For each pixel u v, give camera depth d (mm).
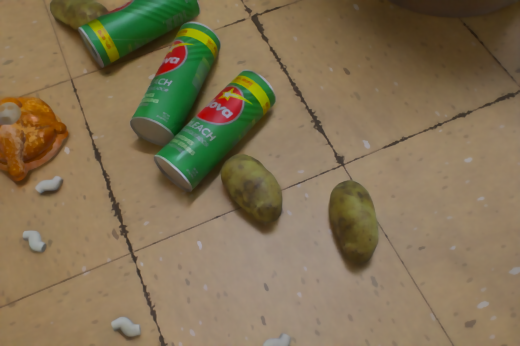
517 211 622
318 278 587
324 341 554
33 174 659
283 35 765
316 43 756
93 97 716
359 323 562
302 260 598
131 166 662
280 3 797
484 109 694
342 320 564
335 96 709
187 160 594
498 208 624
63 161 668
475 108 695
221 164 661
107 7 800
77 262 601
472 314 564
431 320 562
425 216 621
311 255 600
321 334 557
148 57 749
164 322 566
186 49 670
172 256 603
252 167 603
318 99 707
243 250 605
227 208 631
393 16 779
